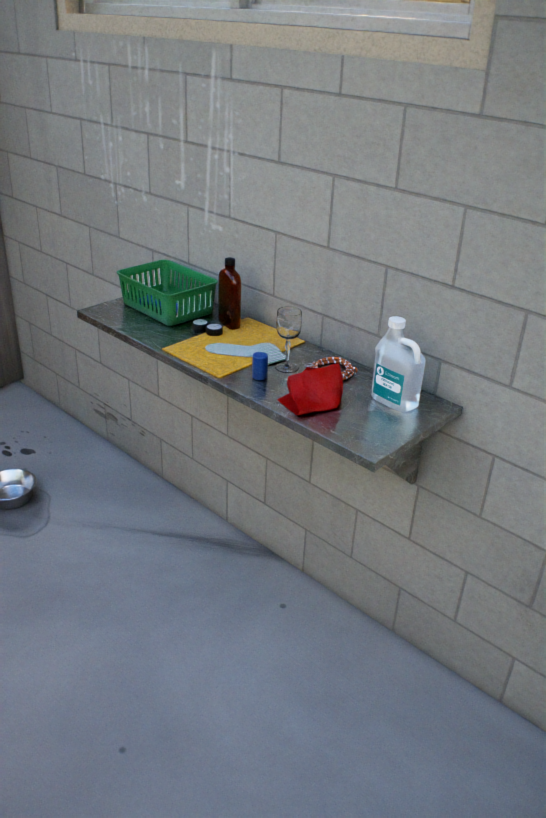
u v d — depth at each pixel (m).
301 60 1.836
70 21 2.460
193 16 2.130
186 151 2.260
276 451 2.466
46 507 2.863
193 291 2.226
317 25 1.843
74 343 3.205
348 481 2.266
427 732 2.037
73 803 1.812
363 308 1.982
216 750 1.965
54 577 2.524
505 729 2.052
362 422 1.774
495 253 1.651
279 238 2.112
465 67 1.556
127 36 2.265
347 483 2.273
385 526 2.220
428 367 1.898
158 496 2.956
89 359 3.159
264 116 1.989
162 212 2.450
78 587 2.487
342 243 1.954
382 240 1.859
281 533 2.610
